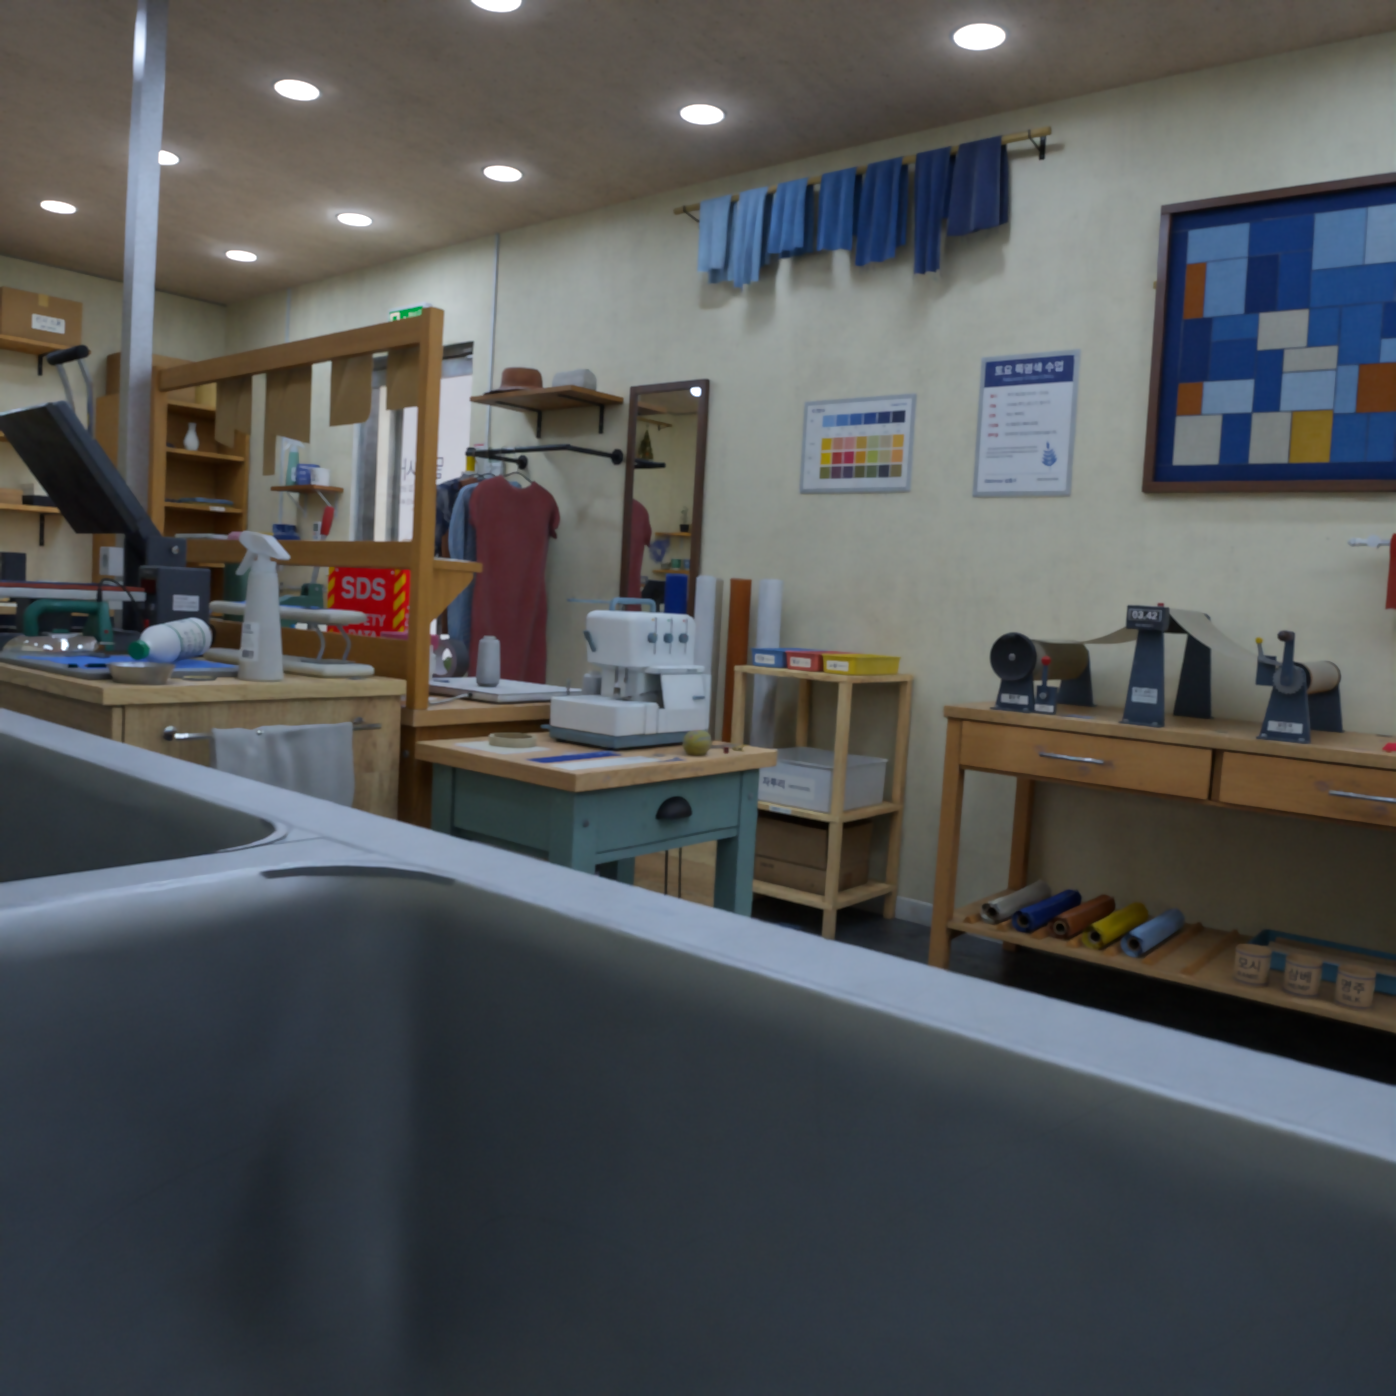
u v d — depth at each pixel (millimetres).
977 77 3319
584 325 4753
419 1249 458
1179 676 3264
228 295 6414
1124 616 3361
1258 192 3044
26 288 5786
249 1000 437
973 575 3669
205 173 4446
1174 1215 270
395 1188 462
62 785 687
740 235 4066
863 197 3734
